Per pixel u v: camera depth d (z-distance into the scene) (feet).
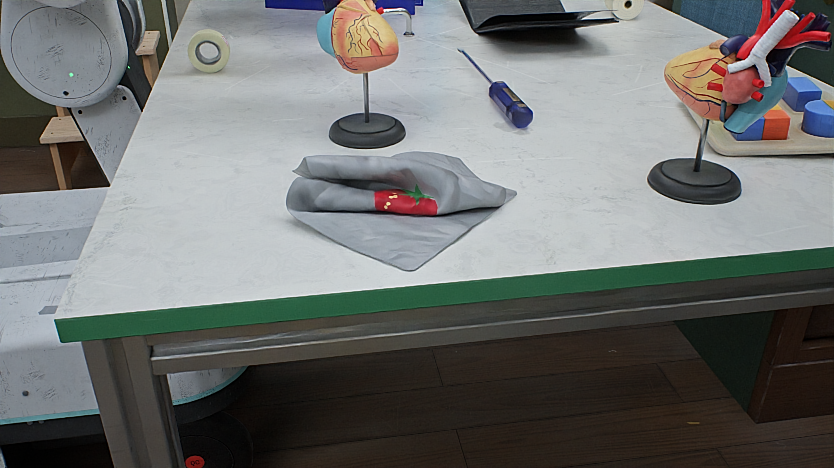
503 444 4.523
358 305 1.815
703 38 3.918
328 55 3.622
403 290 1.817
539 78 3.298
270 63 3.500
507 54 3.641
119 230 2.060
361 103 3.000
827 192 2.278
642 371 5.128
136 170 2.417
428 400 4.867
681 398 4.887
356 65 2.476
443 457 4.429
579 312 2.001
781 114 2.537
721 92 2.065
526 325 1.977
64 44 3.278
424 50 3.704
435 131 2.727
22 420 3.598
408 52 3.671
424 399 4.876
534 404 4.835
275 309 1.780
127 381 1.885
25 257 4.313
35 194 4.718
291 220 2.113
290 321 1.843
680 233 2.049
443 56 3.609
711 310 2.064
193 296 1.773
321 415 4.743
